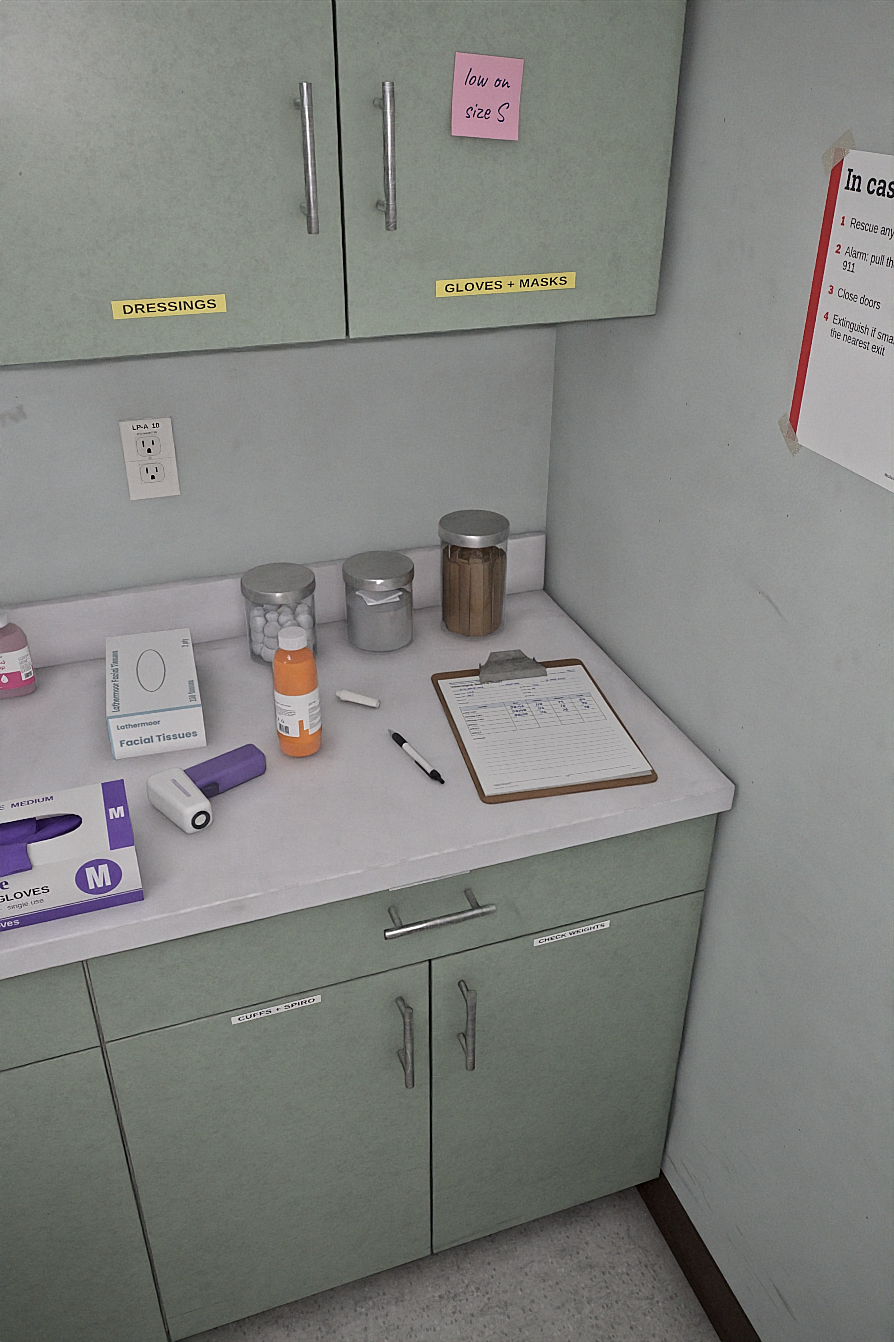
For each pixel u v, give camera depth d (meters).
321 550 1.689
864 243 0.999
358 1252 1.595
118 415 1.490
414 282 1.207
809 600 1.167
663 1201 1.793
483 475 1.722
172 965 1.217
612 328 1.478
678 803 1.331
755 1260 1.532
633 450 1.479
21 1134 1.261
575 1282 1.729
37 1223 1.340
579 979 1.466
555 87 1.158
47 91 1.008
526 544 1.778
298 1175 1.465
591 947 1.443
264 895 1.181
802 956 1.293
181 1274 1.482
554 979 1.449
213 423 1.539
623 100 1.189
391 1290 1.717
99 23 0.997
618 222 1.253
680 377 1.336
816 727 1.192
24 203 1.045
